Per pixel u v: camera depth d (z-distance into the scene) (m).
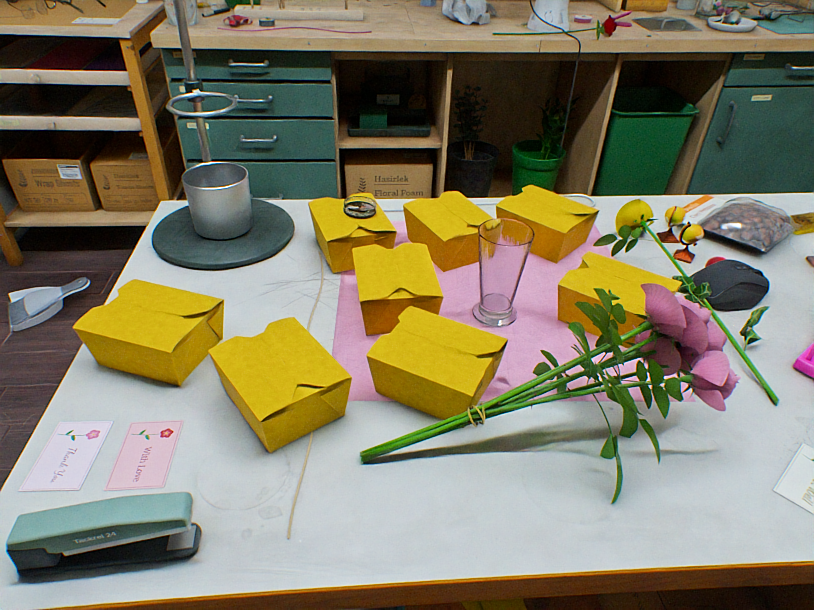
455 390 0.644
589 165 2.494
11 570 0.538
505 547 0.566
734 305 0.873
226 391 0.712
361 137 2.398
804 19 2.418
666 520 0.595
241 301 0.863
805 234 1.068
